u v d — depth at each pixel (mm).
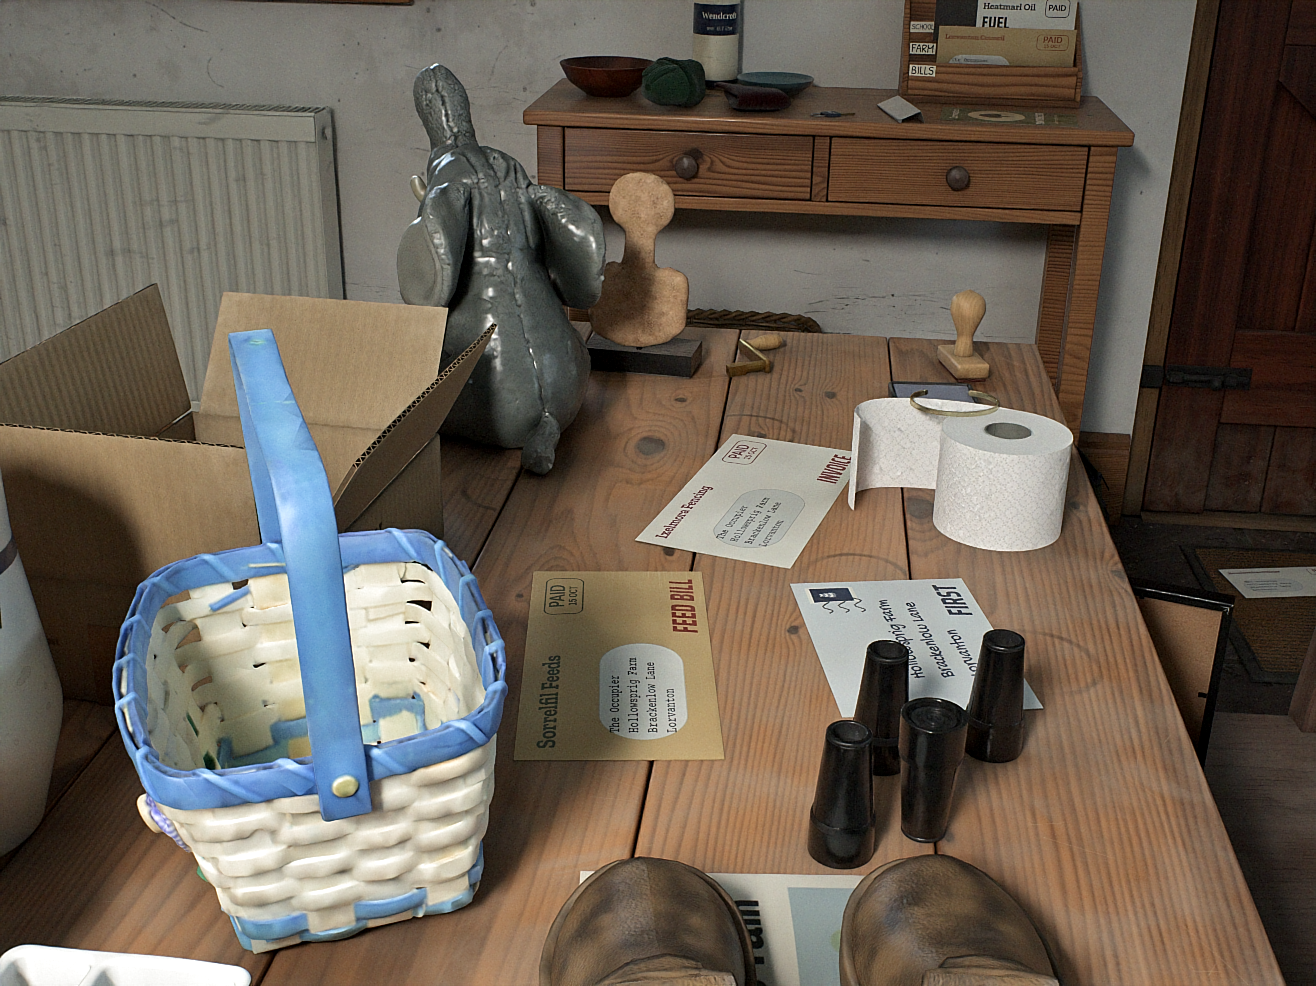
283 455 550
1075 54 2476
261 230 2747
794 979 624
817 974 627
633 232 1305
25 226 2788
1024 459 1002
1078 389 2454
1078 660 892
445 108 1218
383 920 649
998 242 2727
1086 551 1031
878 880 633
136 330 969
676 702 837
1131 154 2642
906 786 717
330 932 639
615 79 2440
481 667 652
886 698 763
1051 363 2736
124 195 2744
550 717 820
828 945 644
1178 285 2753
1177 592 1193
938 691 854
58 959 498
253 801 582
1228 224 2701
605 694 843
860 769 690
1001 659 771
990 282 2757
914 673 871
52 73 2789
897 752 773
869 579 985
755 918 661
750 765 784
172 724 675
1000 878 702
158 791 583
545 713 825
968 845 725
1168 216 2706
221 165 2708
